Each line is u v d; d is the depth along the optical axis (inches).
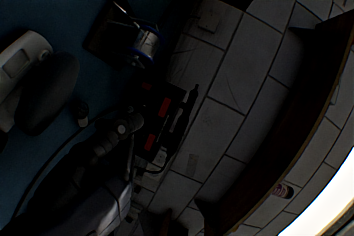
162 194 30.16
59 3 3.32
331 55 12.45
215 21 18.81
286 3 16.53
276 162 17.83
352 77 16.82
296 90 18.97
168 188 29.41
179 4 14.05
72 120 7.25
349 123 19.15
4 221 3.44
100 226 2.86
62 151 7.21
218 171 26.54
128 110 13.08
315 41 15.62
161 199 30.66
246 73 21.26
